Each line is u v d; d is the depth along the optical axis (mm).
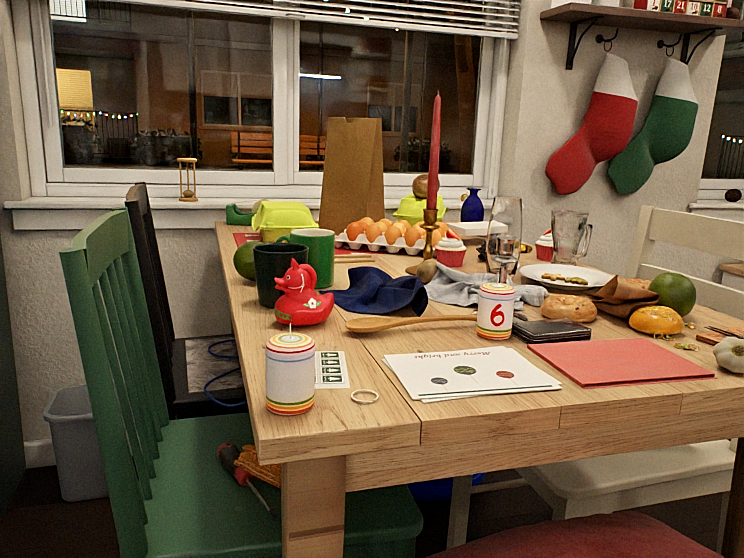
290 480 614
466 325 889
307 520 631
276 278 840
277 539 850
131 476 783
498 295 814
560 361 748
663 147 2121
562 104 2033
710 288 1241
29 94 1662
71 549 1465
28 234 1653
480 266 1289
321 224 1624
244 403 1313
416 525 894
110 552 1459
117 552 1460
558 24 1960
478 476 1719
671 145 2105
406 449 669
